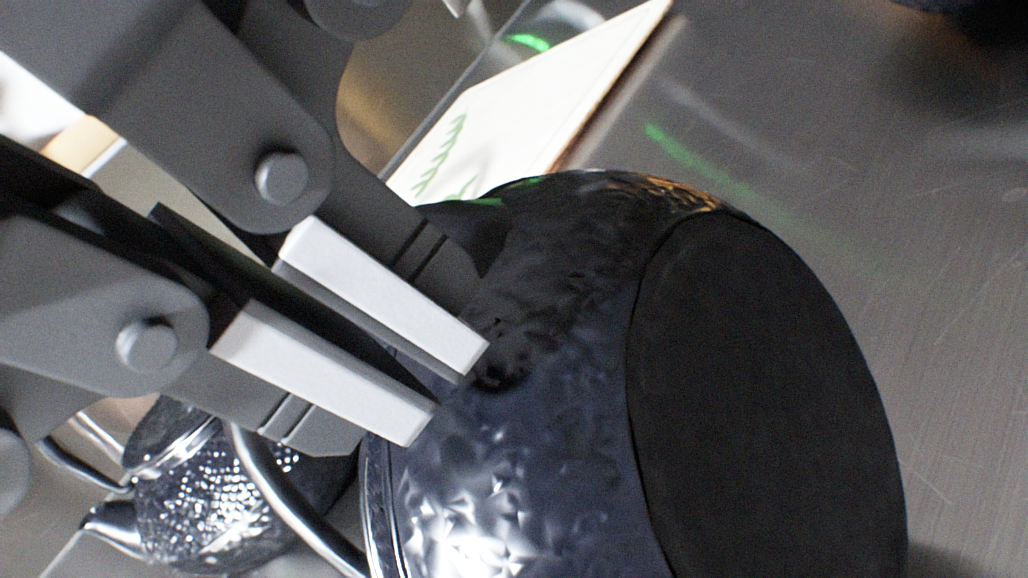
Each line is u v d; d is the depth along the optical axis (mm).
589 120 542
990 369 226
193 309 90
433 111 821
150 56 75
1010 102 297
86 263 81
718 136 417
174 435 380
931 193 290
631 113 508
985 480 205
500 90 687
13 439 85
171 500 380
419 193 628
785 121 386
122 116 77
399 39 812
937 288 258
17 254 77
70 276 81
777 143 377
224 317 96
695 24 545
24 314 80
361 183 102
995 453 208
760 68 441
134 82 76
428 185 628
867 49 385
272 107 85
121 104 76
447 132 699
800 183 344
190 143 82
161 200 667
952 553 198
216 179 85
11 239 76
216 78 80
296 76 91
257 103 84
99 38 68
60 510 600
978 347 233
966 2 334
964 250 262
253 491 370
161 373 91
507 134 594
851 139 343
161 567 475
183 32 77
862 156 330
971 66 326
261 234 97
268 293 105
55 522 597
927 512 209
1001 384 221
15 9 64
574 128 528
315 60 91
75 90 69
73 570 561
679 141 440
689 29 545
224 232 692
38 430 92
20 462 86
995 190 272
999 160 280
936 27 362
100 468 618
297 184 89
